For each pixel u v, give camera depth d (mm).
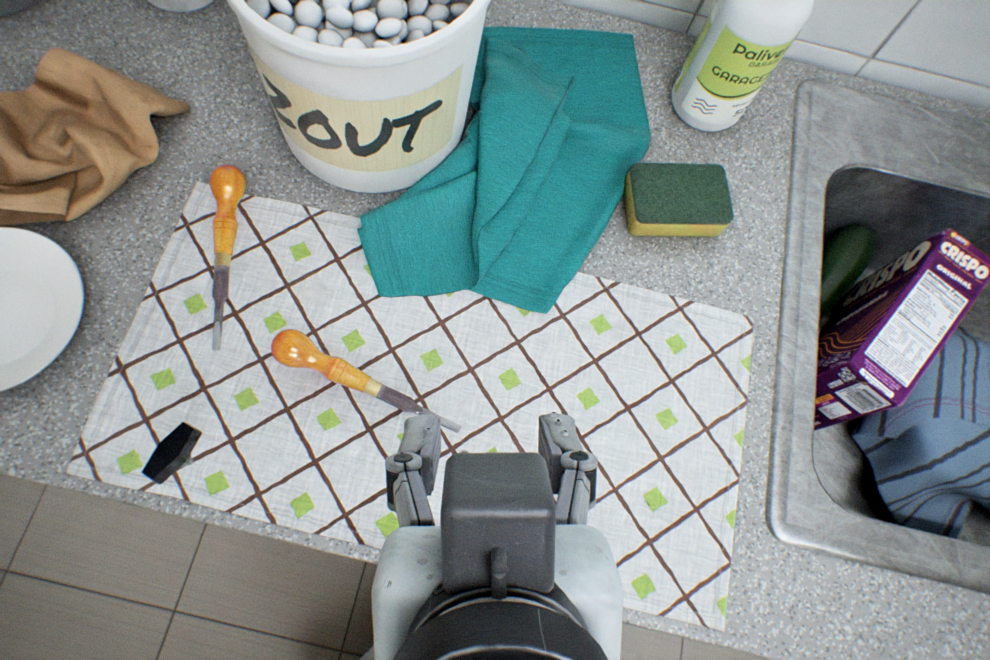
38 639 1290
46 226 614
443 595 140
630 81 731
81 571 1338
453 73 535
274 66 511
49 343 562
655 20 785
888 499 739
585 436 592
